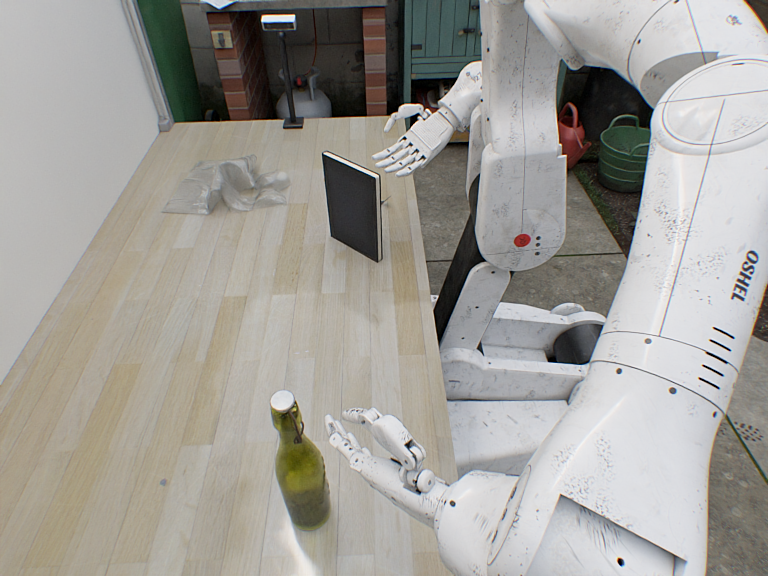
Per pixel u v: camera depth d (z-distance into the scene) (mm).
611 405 301
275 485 739
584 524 285
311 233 1183
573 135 2604
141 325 978
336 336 947
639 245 343
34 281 977
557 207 871
